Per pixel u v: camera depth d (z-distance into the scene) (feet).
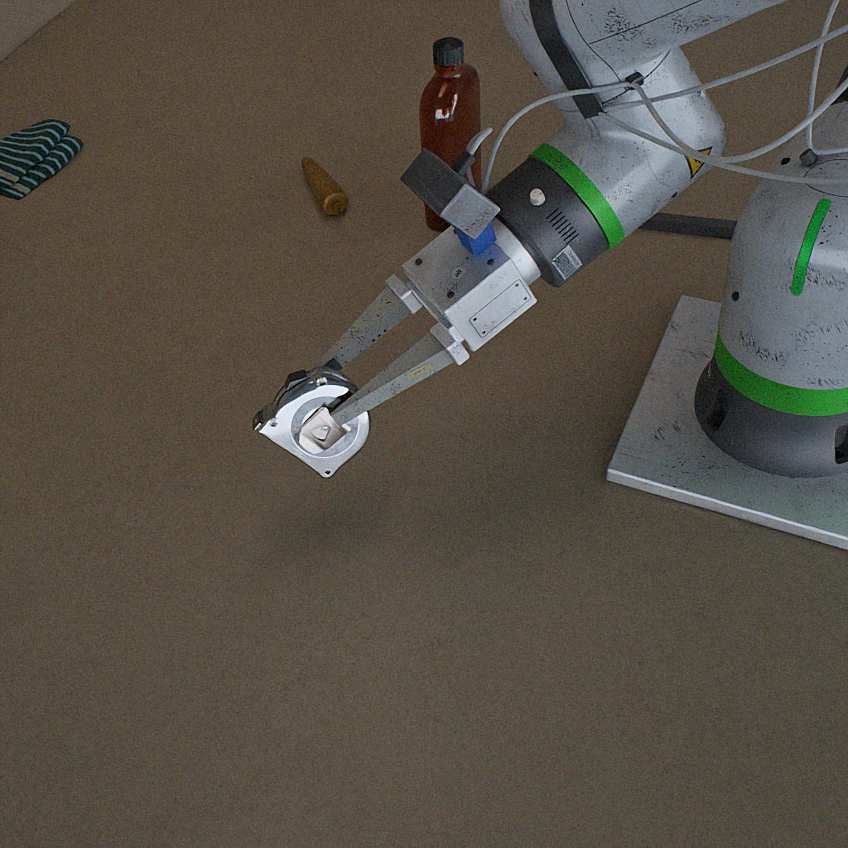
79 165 5.029
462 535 3.344
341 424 3.241
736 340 3.180
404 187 4.609
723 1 2.676
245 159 4.898
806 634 2.981
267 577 3.325
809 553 3.154
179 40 5.739
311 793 2.841
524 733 2.883
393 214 4.490
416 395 3.772
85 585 3.387
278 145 4.943
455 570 3.260
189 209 4.687
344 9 5.754
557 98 3.040
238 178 4.802
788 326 3.002
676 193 3.167
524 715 2.918
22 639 3.277
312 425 3.249
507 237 3.163
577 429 3.580
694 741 2.813
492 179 4.573
